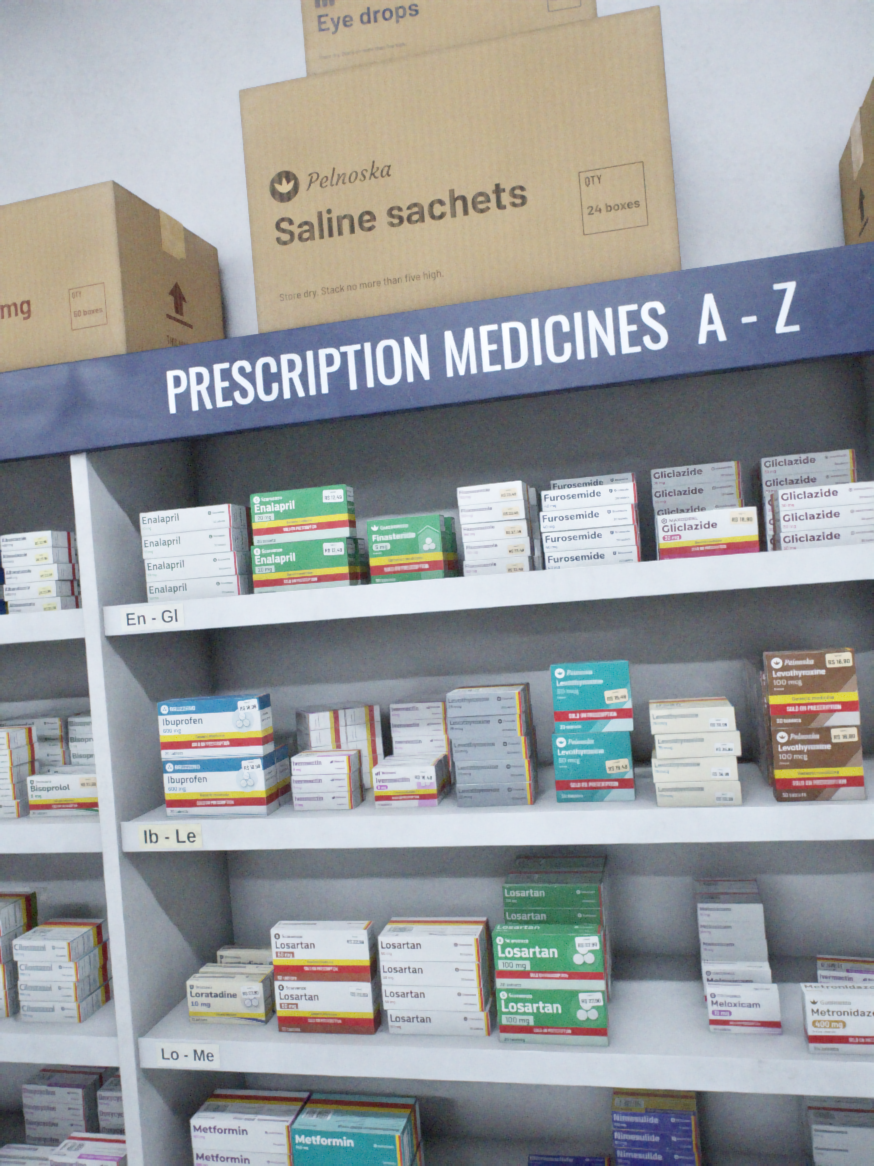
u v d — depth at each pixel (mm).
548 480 1049
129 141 1169
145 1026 942
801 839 783
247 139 881
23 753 1013
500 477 1062
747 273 769
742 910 921
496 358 816
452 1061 854
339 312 865
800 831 783
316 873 1119
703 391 1010
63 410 913
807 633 991
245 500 1132
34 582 987
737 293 771
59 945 980
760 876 1006
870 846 980
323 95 865
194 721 930
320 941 909
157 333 973
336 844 876
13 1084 1219
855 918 985
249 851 1138
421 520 885
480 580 841
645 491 1026
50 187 1195
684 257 1022
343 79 860
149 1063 923
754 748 958
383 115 854
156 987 967
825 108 987
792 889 999
